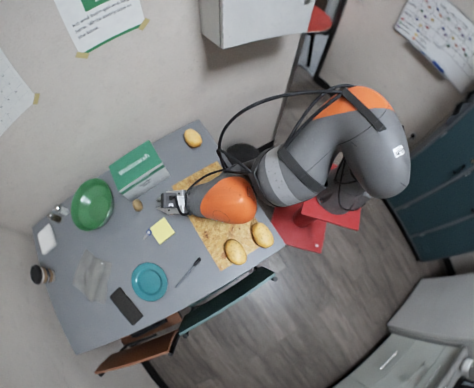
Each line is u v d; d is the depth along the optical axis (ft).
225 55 2.333
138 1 1.158
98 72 1.558
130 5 1.151
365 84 5.131
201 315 2.218
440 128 3.177
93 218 2.550
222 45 1.681
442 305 2.731
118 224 2.564
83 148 2.211
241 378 3.743
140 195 2.702
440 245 3.611
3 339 0.873
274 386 3.648
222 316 4.318
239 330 4.207
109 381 2.214
